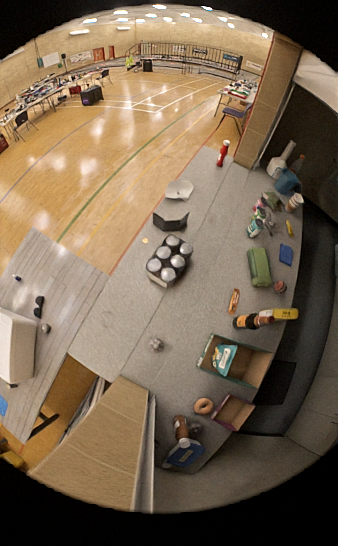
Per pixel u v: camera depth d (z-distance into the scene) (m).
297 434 0.818
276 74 0.413
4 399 0.631
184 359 0.686
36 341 0.848
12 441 0.770
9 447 0.675
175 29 7.371
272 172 1.077
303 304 1.660
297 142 1.562
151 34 8.673
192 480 0.357
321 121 1.054
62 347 0.853
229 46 7.849
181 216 0.936
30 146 2.709
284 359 1.437
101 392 0.875
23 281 0.980
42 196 2.121
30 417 0.621
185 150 2.490
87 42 6.497
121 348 0.696
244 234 0.912
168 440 0.525
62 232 1.908
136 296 0.781
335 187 1.634
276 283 0.775
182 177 1.046
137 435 0.274
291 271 0.841
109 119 2.934
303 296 1.696
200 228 0.914
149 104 3.264
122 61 8.456
